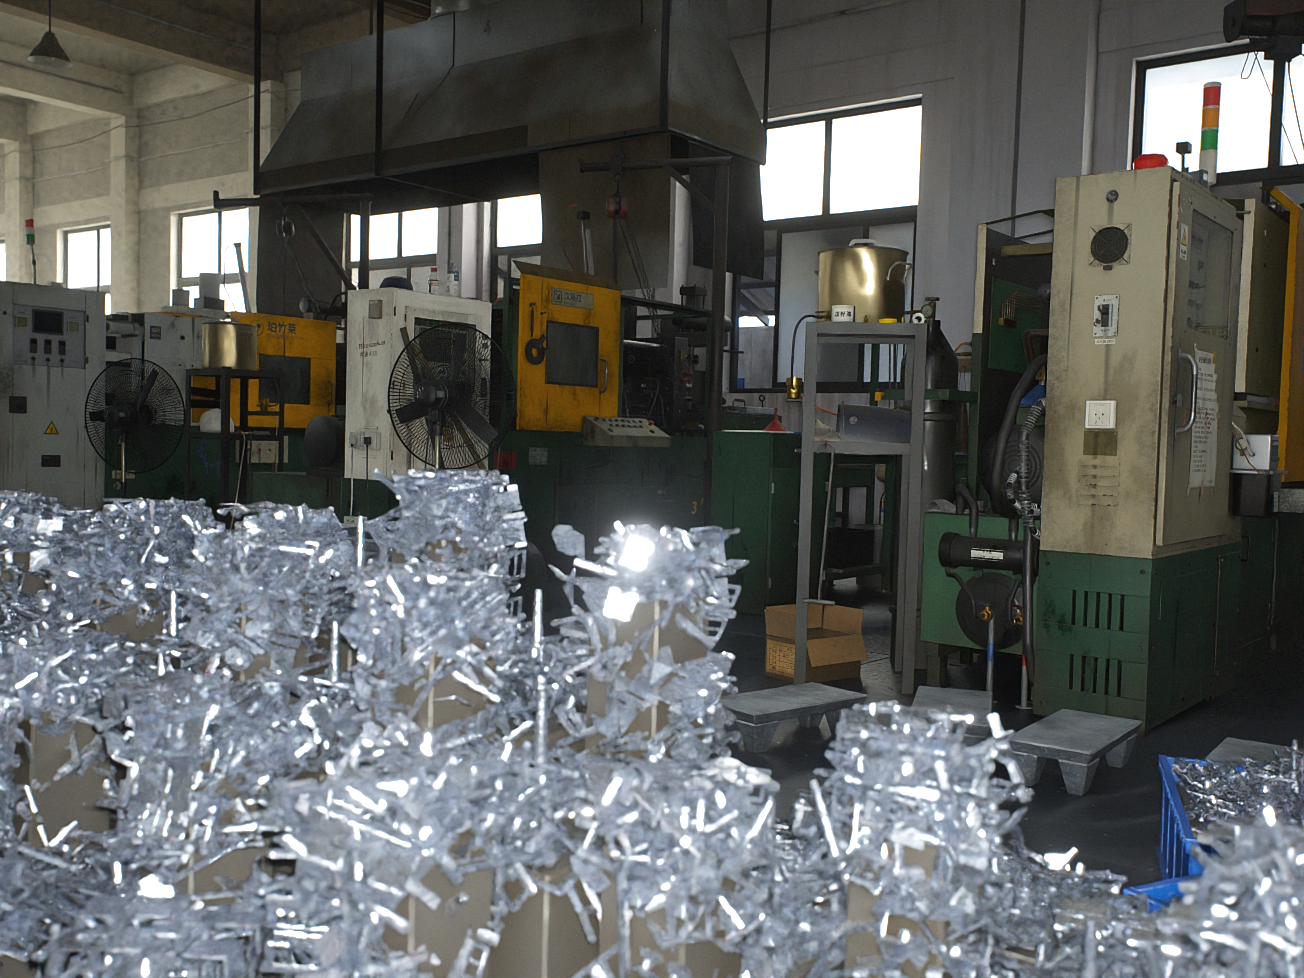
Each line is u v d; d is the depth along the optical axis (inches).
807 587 169.30
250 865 53.07
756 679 174.84
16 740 58.22
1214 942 37.92
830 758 48.11
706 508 324.51
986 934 45.55
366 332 251.20
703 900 42.85
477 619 52.61
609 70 364.15
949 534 166.90
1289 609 217.23
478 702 53.96
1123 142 401.44
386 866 40.82
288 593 61.41
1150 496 145.34
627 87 355.62
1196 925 38.07
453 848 43.97
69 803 60.51
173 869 51.21
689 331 362.87
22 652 58.89
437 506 59.21
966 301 424.29
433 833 41.73
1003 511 157.71
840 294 171.87
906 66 446.57
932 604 172.53
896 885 45.14
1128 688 147.21
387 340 247.29
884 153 460.31
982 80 419.92
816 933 48.18
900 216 455.14
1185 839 82.78
